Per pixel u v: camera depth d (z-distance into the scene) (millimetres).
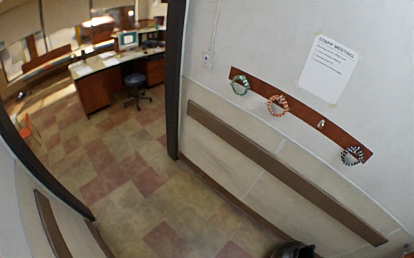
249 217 1543
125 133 2117
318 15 475
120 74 2669
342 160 661
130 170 1727
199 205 1580
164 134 2228
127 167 1747
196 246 1261
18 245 164
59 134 1833
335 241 897
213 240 1326
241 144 1125
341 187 738
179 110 1471
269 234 1411
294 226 1169
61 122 2007
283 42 649
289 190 1042
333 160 725
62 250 405
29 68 2216
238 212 1575
